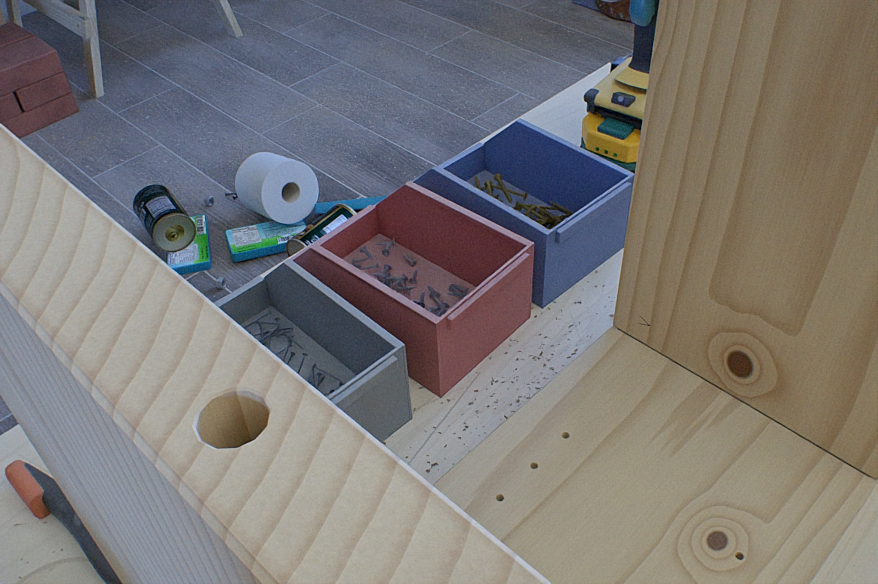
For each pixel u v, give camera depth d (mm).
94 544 474
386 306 554
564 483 497
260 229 1526
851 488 485
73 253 107
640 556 459
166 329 96
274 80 2004
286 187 1550
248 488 79
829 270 436
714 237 482
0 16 2018
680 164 472
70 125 1888
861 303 432
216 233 1563
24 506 519
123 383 90
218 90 1977
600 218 629
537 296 630
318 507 77
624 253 545
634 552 461
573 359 595
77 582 479
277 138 1804
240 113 1891
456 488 497
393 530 75
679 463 504
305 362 599
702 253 495
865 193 398
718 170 455
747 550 458
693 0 411
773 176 431
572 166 679
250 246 1487
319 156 1744
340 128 1824
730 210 463
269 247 1490
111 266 105
